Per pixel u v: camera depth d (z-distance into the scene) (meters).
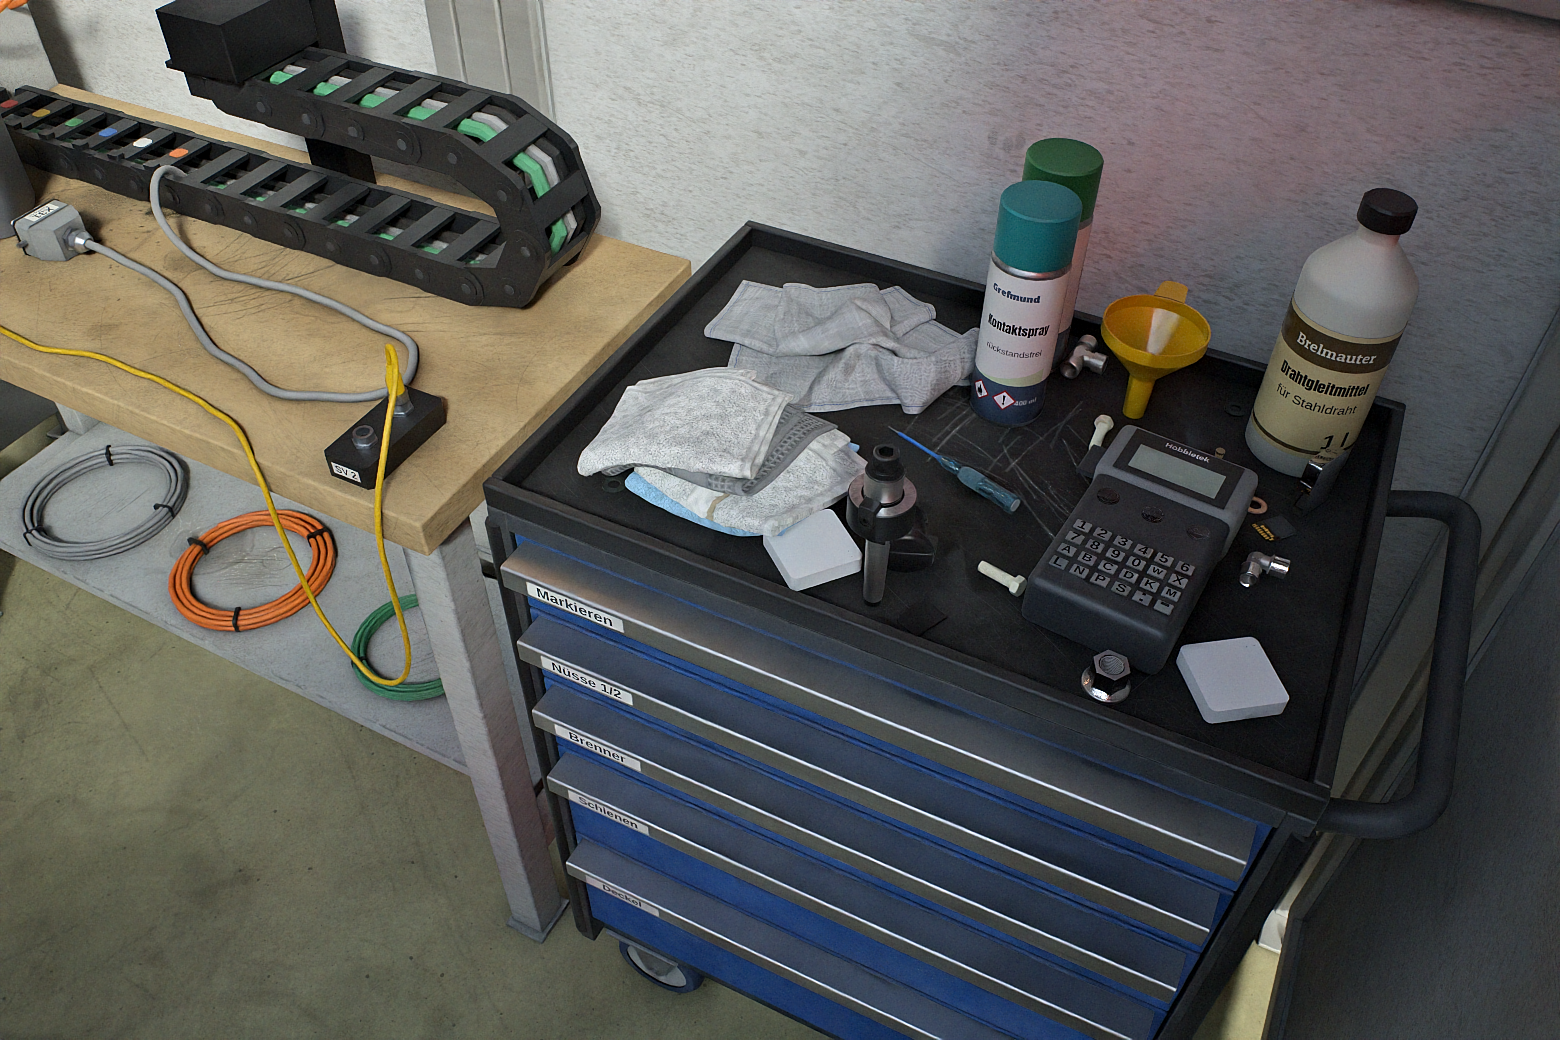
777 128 1.269
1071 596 0.859
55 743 1.874
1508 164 0.973
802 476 0.965
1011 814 0.924
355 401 1.143
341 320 1.242
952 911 1.064
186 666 1.990
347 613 1.816
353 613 1.816
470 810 1.807
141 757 1.860
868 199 1.275
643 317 1.275
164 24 1.184
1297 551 0.959
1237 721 0.839
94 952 1.630
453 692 1.307
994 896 0.980
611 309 1.263
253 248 1.339
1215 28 1.011
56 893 1.691
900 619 0.898
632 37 1.277
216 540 1.910
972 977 1.053
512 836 1.487
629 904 1.374
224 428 1.117
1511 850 0.914
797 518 0.926
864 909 1.086
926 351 1.100
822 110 1.232
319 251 1.322
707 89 1.277
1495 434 1.118
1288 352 0.965
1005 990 1.042
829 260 1.235
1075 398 1.093
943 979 1.152
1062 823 0.914
